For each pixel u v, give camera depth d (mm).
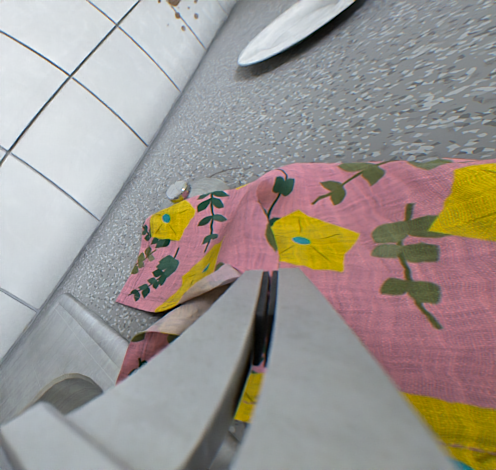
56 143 212
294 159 55
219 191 91
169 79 187
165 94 194
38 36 157
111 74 182
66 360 176
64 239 252
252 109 85
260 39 72
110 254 202
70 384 173
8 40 157
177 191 113
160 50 168
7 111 192
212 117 127
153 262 140
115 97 195
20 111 194
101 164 226
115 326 148
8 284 262
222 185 96
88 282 214
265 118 74
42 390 182
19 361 252
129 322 138
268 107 72
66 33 157
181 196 112
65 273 271
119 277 172
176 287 108
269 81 72
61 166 223
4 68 171
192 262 105
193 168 135
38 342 237
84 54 170
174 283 112
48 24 151
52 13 144
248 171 83
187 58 171
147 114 205
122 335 138
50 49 165
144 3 137
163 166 179
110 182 235
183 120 172
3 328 281
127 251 179
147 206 179
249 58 82
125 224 202
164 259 130
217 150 113
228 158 101
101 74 182
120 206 229
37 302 275
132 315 138
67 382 171
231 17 130
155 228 136
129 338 130
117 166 229
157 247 138
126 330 136
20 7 138
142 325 126
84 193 236
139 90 192
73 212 242
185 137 159
